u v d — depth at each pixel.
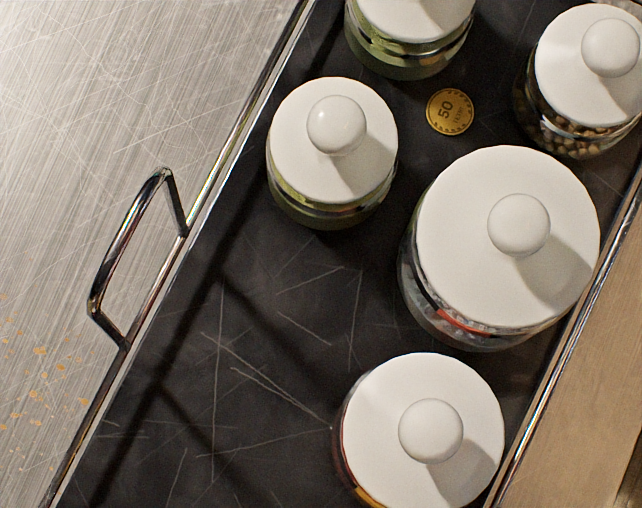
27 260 0.828
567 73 0.709
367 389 0.652
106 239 0.831
